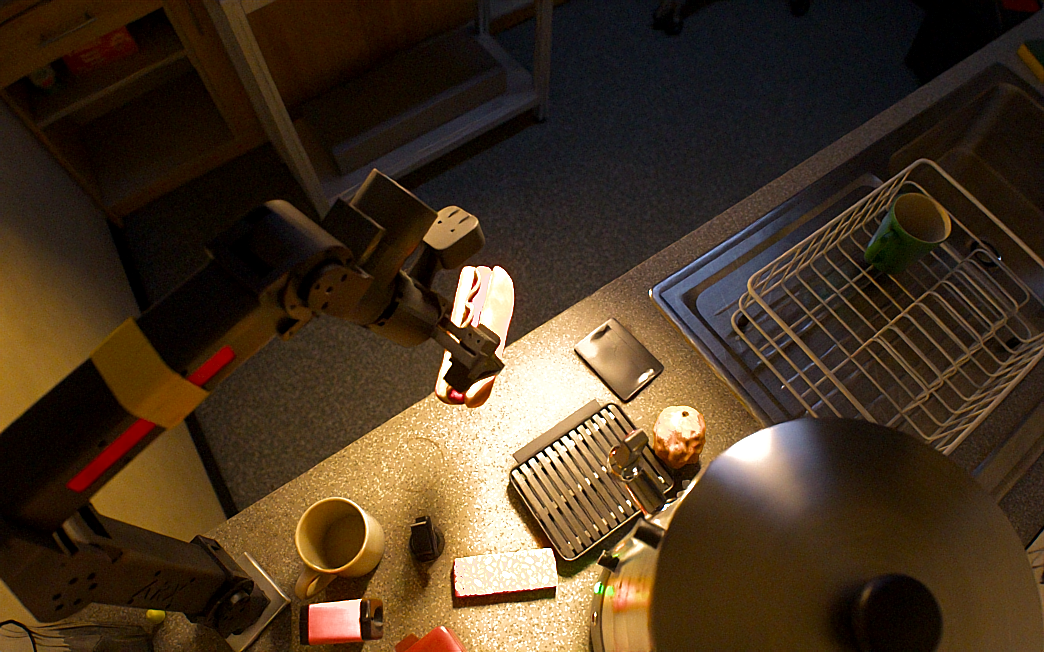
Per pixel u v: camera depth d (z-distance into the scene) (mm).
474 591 687
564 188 2102
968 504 350
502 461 769
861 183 960
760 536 342
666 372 818
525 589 688
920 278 876
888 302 860
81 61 1692
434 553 685
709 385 808
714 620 325
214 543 607
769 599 323
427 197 2098
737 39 2437
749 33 2454
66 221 1569
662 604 336
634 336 843
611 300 870
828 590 323
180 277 1976
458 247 516
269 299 386
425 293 529
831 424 381
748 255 898
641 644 385
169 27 1812
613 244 1993
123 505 1049
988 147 1167
